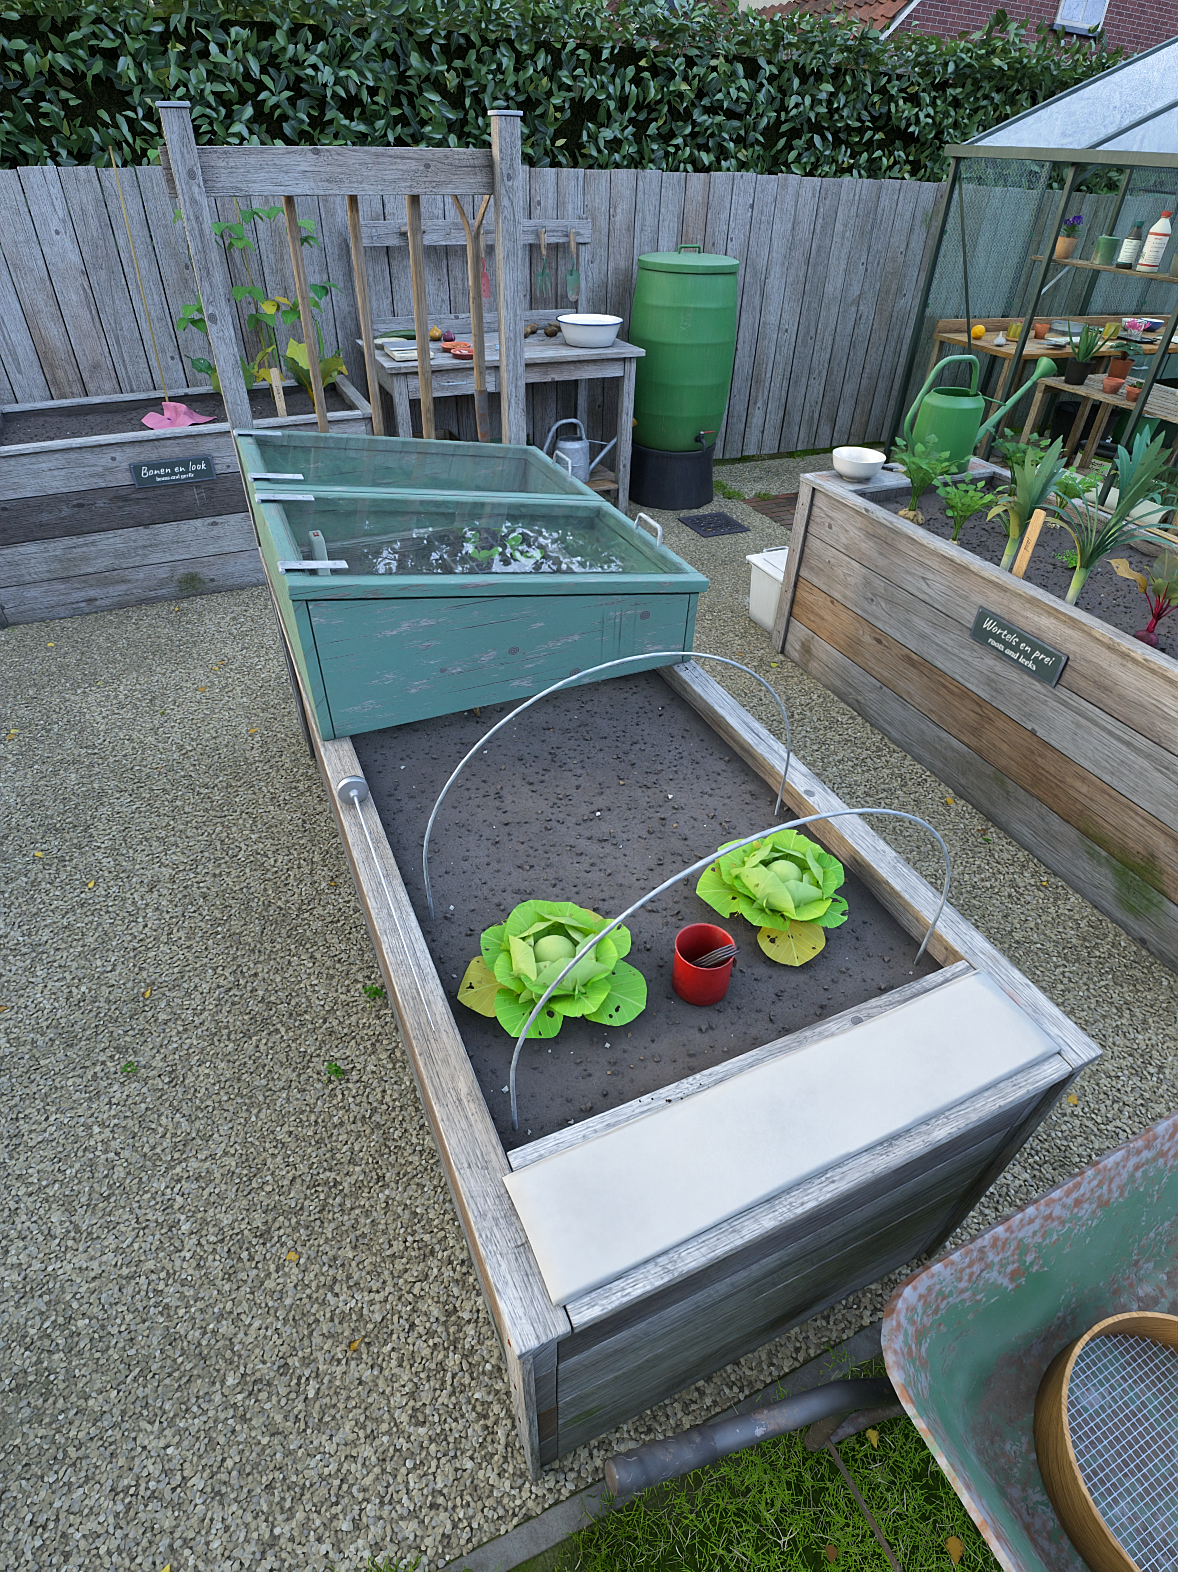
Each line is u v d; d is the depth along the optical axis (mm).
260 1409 1281
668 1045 1098
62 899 2151
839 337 5043
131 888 2188
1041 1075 1011
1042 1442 981
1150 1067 1822
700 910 1294
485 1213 865
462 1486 1213
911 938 1266
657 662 1767
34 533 3166
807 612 3084
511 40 4833
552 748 1632
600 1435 1268
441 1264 1473
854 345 5122
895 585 2627
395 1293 1429
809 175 6078
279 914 2130
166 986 1941
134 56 4121
